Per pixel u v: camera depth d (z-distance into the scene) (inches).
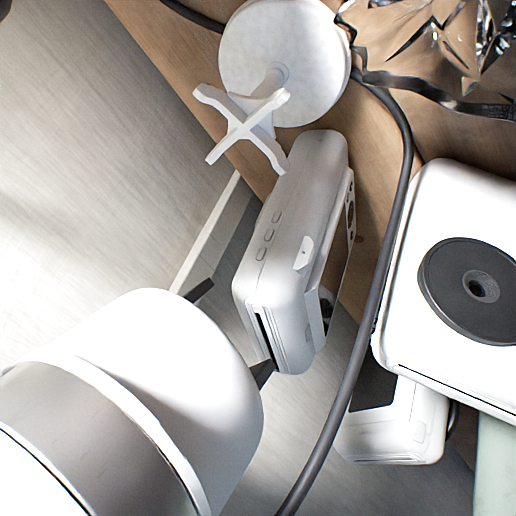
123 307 5.46
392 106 8.27
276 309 7.28
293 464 12.75
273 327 7.76
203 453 4.63
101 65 9.90
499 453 8.65
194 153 11.60
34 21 8.89
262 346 8.57
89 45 9.74
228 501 10.81
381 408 10.70
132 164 10.13
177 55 9.76
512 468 8.37
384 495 16.17
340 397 5.86
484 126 8.21
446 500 20.04
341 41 7.68
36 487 3.12
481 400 6.89
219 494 4.81
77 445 3.44
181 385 4.80
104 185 9.53
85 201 9.15
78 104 9.35
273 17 7.75
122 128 10.07
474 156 8.75
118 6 9.41
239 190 12.02
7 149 8.16
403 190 7.98
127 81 10.35
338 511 14.00
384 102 8.32
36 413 3.59
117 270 9.47
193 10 8.78
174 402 4.64
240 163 11.55
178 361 4.97
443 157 9.04
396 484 16.93
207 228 11.16
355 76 8.28
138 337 5.00
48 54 9.01
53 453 3.33
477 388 6.61
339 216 8.88
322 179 8.54
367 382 11.87
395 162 9.60
